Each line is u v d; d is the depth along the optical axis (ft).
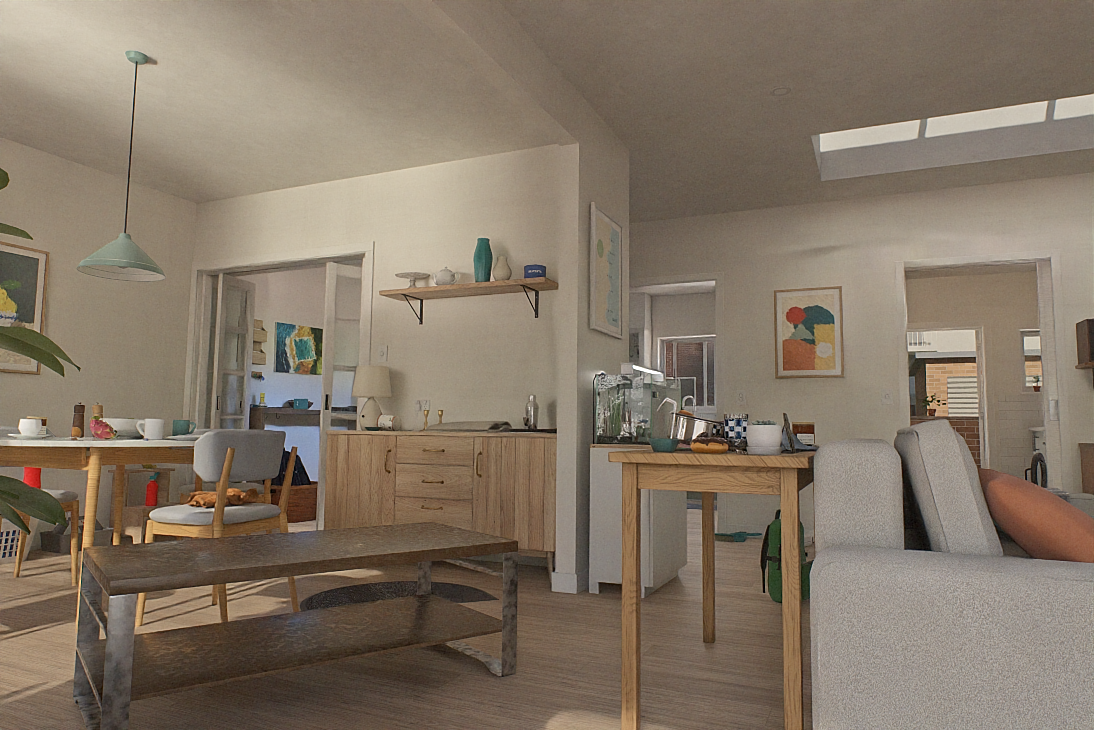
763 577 11.794
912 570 4.237
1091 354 15.451
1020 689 3.940
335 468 14.951
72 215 16.565
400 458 14.311
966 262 17.289
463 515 13.611
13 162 15.456
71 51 11.712
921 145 16.417
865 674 4.256
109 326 17.293
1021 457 25.947
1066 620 3.883
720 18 10.539
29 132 14.990
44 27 11.013
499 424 14.245
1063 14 10.328
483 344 15.528
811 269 18.777
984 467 27.084
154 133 14.957
